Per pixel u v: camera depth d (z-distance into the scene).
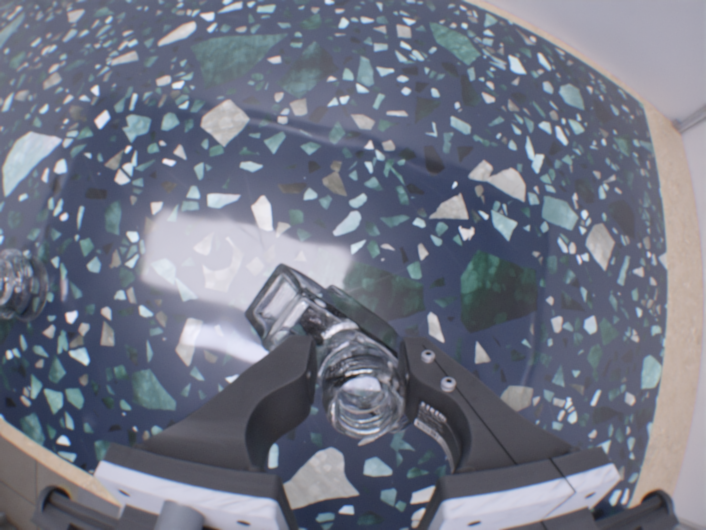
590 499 0.054
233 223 0.308
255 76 0.341
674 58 0.357
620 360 0.350
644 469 0.330
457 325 0.323
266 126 0.331
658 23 0.316
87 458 0.237
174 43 0.336
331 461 0.281
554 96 0.413
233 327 0.291
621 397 0.341
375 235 0.326
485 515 0.050
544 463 0.058
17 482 0.709
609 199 0.393
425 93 0.370
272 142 0.328
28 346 0.245
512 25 0.437
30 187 0.273
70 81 0.304
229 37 0.348
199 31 0.344
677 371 0.369
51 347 0.251
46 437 0.230
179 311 0.285
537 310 0.340
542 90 0.411
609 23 0.372
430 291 0.325
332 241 0.319
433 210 0.341
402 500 0.282
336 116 0.345
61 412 0.240
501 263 0.343
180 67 0.330
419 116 0.361
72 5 0.326
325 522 0.267
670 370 0.366
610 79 0.465
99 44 0.320
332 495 0.274
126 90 0.314
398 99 0.362
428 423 0.103
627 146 0.429
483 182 0.358
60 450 0.231
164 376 0.271
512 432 0.078
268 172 0.322
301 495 0.270
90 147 0.296
